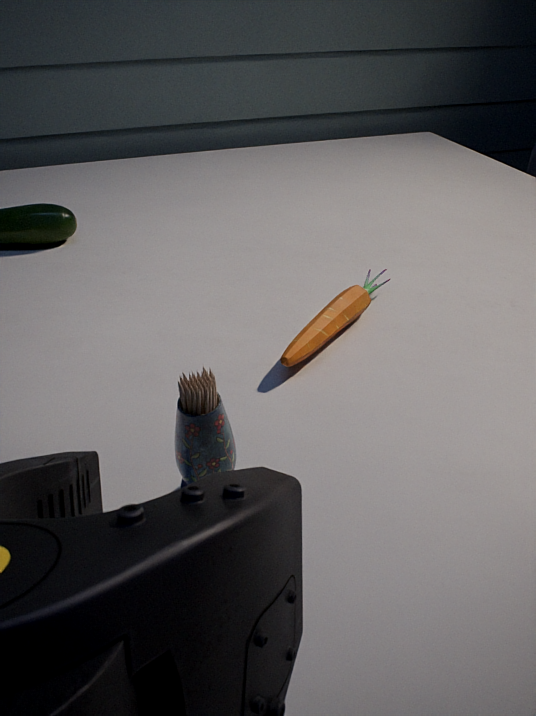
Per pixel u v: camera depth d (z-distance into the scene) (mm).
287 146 997
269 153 957
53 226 604
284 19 921
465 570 280
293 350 406
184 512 118
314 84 1006
